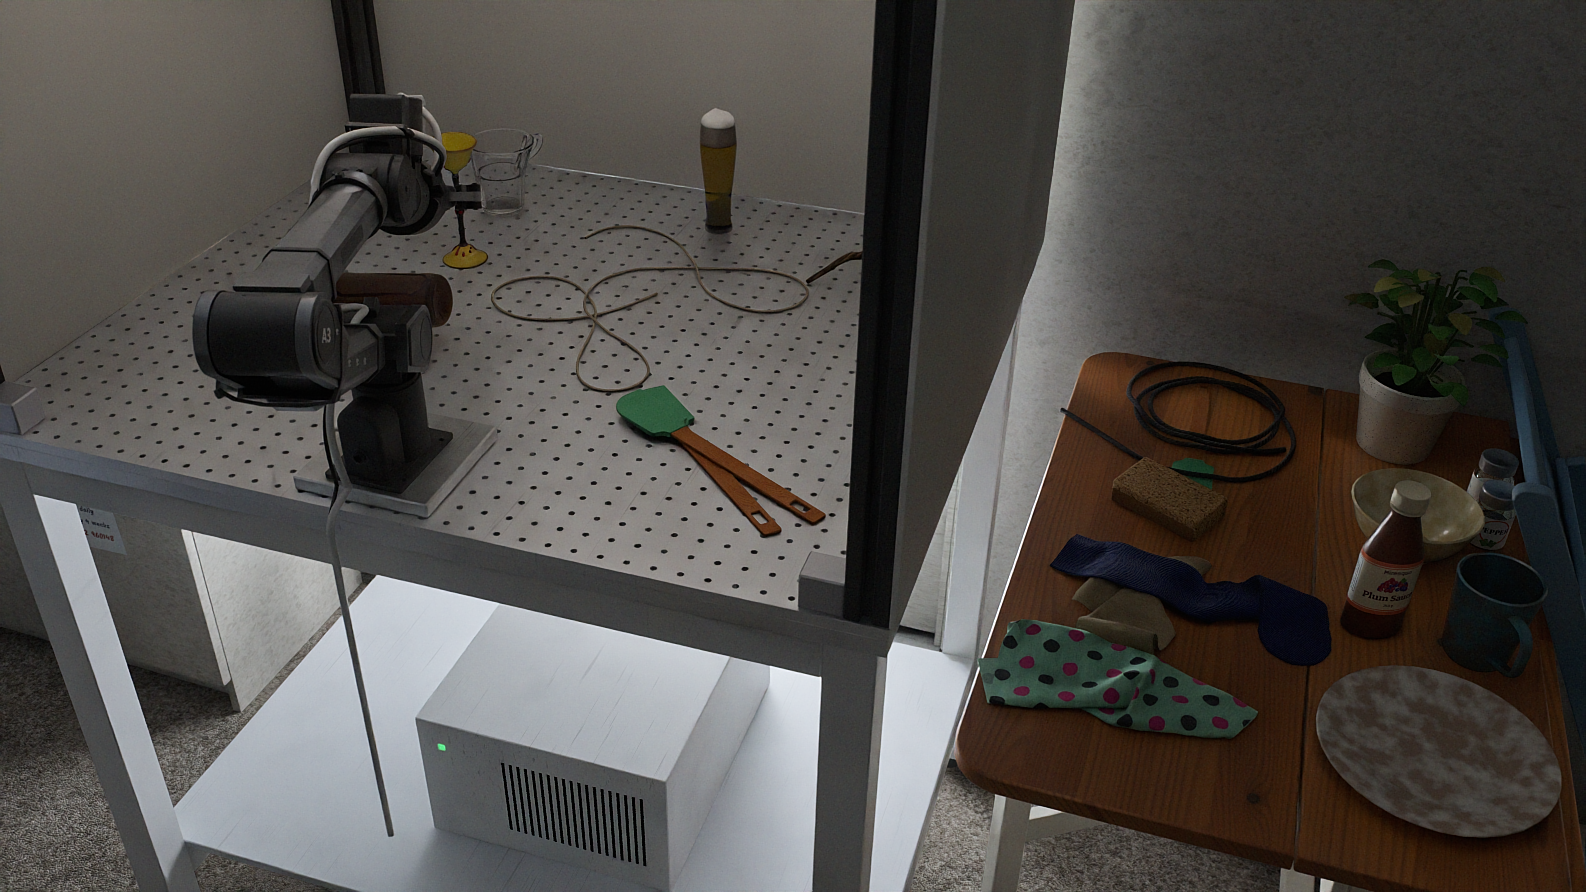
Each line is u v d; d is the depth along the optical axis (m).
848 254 1.706
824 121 1.811
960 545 2.029
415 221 1.355
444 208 1.402
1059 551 1.538
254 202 1.813
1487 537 1.529
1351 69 1.632
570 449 1.401
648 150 1.909
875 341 1.047
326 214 1.136
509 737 1.712
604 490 1.346
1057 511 1.598
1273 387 1.826
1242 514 1.598
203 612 2.194
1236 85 1.684
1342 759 1.268
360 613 2.189
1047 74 1.505
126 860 2.082
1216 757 1.291
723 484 1.351
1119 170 1.785
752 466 1.384
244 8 1.723
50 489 1.443
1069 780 1.266
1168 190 1.778
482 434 1.392
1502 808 1.229
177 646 2.264
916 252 0.999
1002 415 1.894
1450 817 1.218
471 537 1.283
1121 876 2.099
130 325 1.585
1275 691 1.363
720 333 1.597
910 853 1.829
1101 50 1.714
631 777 1.673
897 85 0.947
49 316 1.513
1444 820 1.212
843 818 1.347
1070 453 1.694
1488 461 1.562
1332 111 1.664
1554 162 1.612
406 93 1.974
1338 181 1.704
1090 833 2.165
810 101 1.802
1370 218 1.714
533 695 1.772
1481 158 1.636
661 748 1.703
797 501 1.333
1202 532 1.557
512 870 1.793
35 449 1.399
